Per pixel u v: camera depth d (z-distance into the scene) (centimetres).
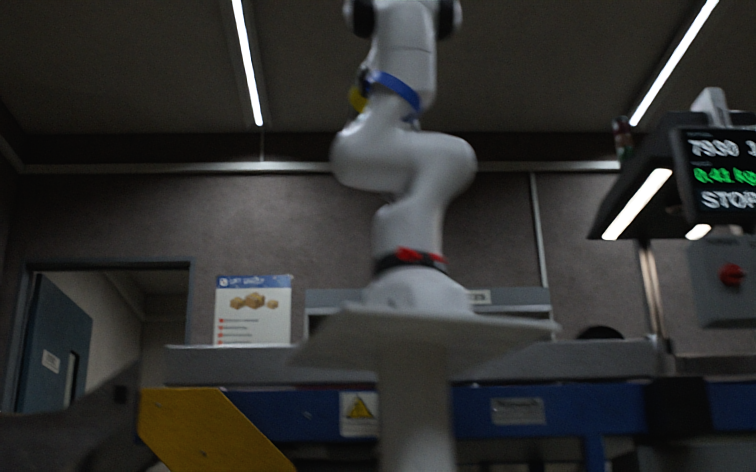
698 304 166.5
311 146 467.5
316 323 408.0
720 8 358.4
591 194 461.5
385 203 454.2
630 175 205.5
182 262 437.5
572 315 431.0
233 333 420.0
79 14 362.5
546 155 470.9
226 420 156.3
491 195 458.8
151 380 716.9
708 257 165.1
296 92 430.4
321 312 387.1
